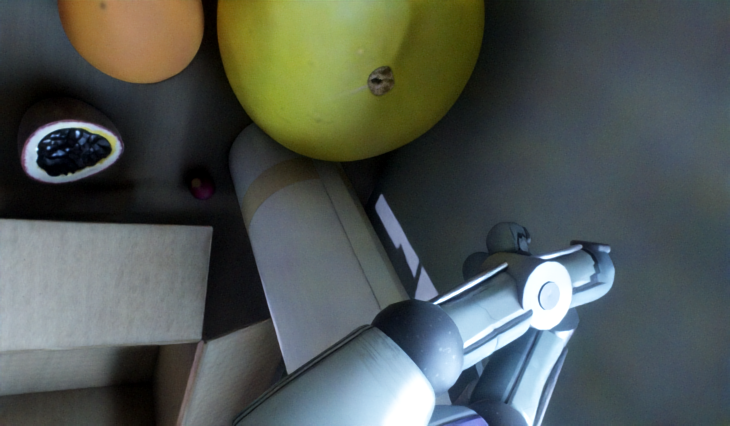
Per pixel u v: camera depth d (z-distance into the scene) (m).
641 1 0.289
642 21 0.288
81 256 0.321
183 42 0.284
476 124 0.396
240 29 0.277
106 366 0.530
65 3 0.261
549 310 0.132
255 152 0.382
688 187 0.262
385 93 0.297
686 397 0.257
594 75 0.311
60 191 0.391
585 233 0.310
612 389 0.290
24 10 0.307
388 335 0.117
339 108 0.295
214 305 0.529
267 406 0.106
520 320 0.127
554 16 0.339
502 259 0.139
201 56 0.359
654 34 0.281
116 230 0.326
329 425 0.101
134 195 0.414
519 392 0.131
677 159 0.267
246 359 0.423
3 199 0.380
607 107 0.303
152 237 0.336
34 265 0.312
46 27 0.317
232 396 0.452
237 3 0.275
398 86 0.297
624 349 0.286
